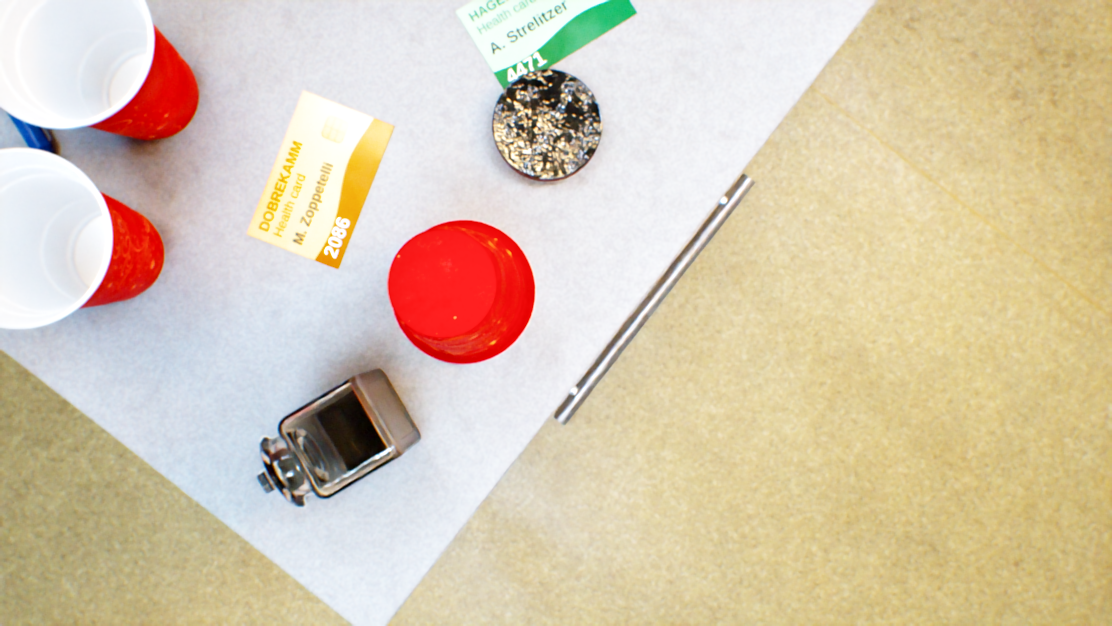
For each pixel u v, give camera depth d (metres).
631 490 1.303
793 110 1.319
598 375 0.678
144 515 1.298
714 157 0.573
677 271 0.680
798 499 1.304
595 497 1.303
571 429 1.305
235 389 0.567
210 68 0.572
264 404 0.567
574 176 0.572
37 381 1.303
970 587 1.303
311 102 0.571
